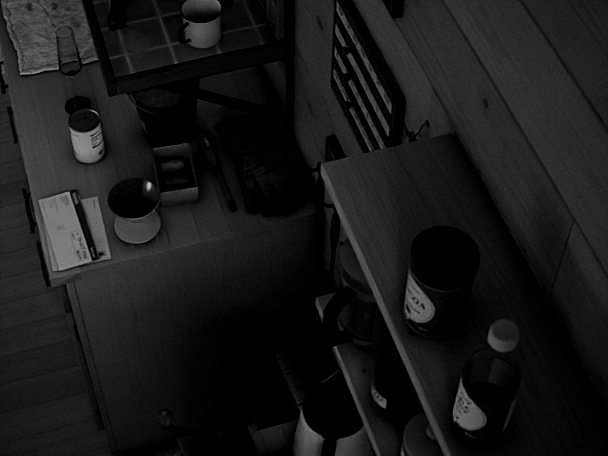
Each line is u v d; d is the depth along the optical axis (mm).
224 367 2878
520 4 1348
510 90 1442
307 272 2790
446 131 1709
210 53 2478
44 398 3279
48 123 2759
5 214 3699
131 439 3138
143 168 2673
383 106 1928
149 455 3175
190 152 2637
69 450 3177
